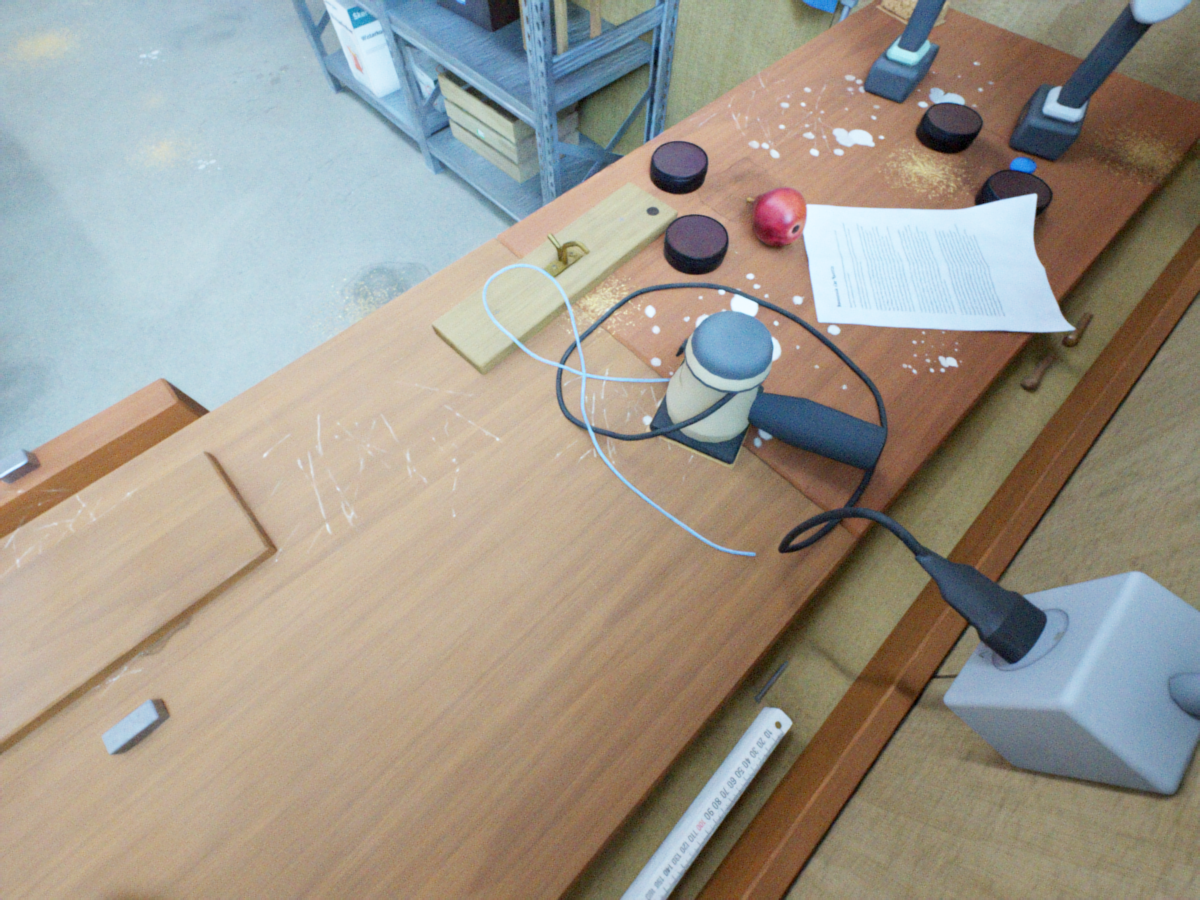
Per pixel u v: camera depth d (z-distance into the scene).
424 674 0.435
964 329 0.603
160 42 2.537
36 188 2.040
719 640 0.447
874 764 0.385
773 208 0.613
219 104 2.303
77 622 0.438
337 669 0.437
